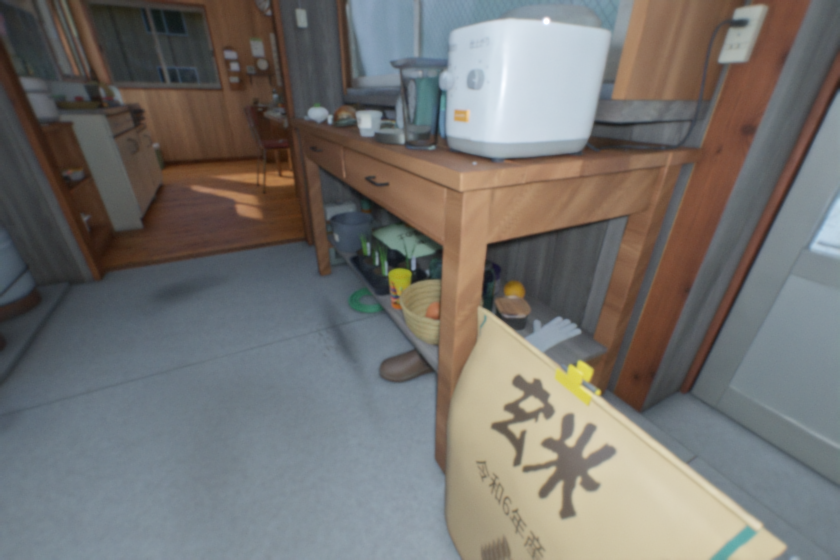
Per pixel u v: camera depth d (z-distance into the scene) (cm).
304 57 193.5
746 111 76.4
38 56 292.1
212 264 210.8
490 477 59.3
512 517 54.6
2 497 89.0
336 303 173.0
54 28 348.9
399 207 84.8
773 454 102.0
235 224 275.2
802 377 96.0
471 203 61.3
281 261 215.6
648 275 102.7
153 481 93.1
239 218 288.4
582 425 47.3
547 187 70.4
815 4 65.9
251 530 82.9
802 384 96.3
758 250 98.5
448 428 69.4
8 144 155.7
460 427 64.3
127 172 251.3
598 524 43.5
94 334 149.0
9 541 80.4
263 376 128.0
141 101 453.3
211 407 115.1
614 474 43.2
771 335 100.0
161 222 277.6
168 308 167.5
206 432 106.7
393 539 81.5
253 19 471.5
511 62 55.2
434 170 61.1
